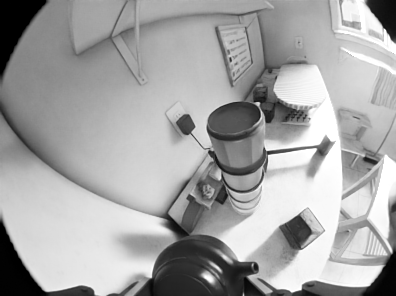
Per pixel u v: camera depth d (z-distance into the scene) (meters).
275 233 0.259
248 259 0.241
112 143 0.240
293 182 0.329
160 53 0.265
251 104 0.123
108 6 0.068
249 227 0.299
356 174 0.718
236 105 0.138
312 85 0.446
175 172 0.433
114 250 0.119
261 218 0.302
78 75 0.142
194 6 0.209
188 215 0.331
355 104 0.639
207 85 0.449
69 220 0.093
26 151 0.073
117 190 0.269
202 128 0.495
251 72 0.787
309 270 0.152
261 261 0.225
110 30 0.133
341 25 0.306
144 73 0.253
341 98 0.730
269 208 0.312
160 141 0.349
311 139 0.392
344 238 0.477
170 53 0.287
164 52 0.272
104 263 0.084
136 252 0.150
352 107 0.684
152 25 0.215
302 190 0.300
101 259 0.086
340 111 0.781
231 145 0.107
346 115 0.723
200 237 0.090
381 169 0.187
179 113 0.372
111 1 0.062
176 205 0.435
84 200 0.160
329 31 0.410
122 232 0.175
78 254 0.064
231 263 0.064
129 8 0.099
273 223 0.279
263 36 0.814
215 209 0.374
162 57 0.274
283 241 0.237
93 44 0.135
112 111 0.222
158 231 0.288
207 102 0.477
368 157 0.649
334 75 0.649
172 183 0.434
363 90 0.491
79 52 0.120
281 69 0.686
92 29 0.092
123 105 0.238
